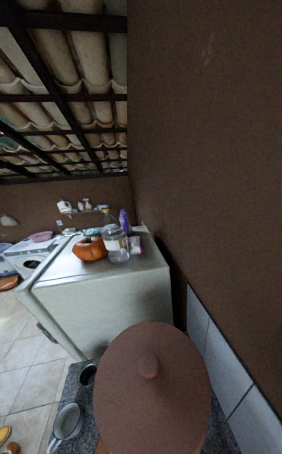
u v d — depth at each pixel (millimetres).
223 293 334
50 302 547
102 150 1744
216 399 511
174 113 377
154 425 244
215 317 401
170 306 697
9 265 2381
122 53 747
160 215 789
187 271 549
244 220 227
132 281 570
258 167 186
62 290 529
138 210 2094
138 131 879
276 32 139
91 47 705
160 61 391
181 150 384
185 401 267
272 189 175
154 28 384
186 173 384
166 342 362
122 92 971
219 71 213
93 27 620
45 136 1468
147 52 467
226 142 229
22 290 509
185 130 342
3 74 791
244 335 291
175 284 795
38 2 539
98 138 1546
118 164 2380
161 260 618
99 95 968
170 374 300
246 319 274
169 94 382
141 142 862
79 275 563
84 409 554
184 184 411
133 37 576
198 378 299
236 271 272
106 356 351
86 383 615
